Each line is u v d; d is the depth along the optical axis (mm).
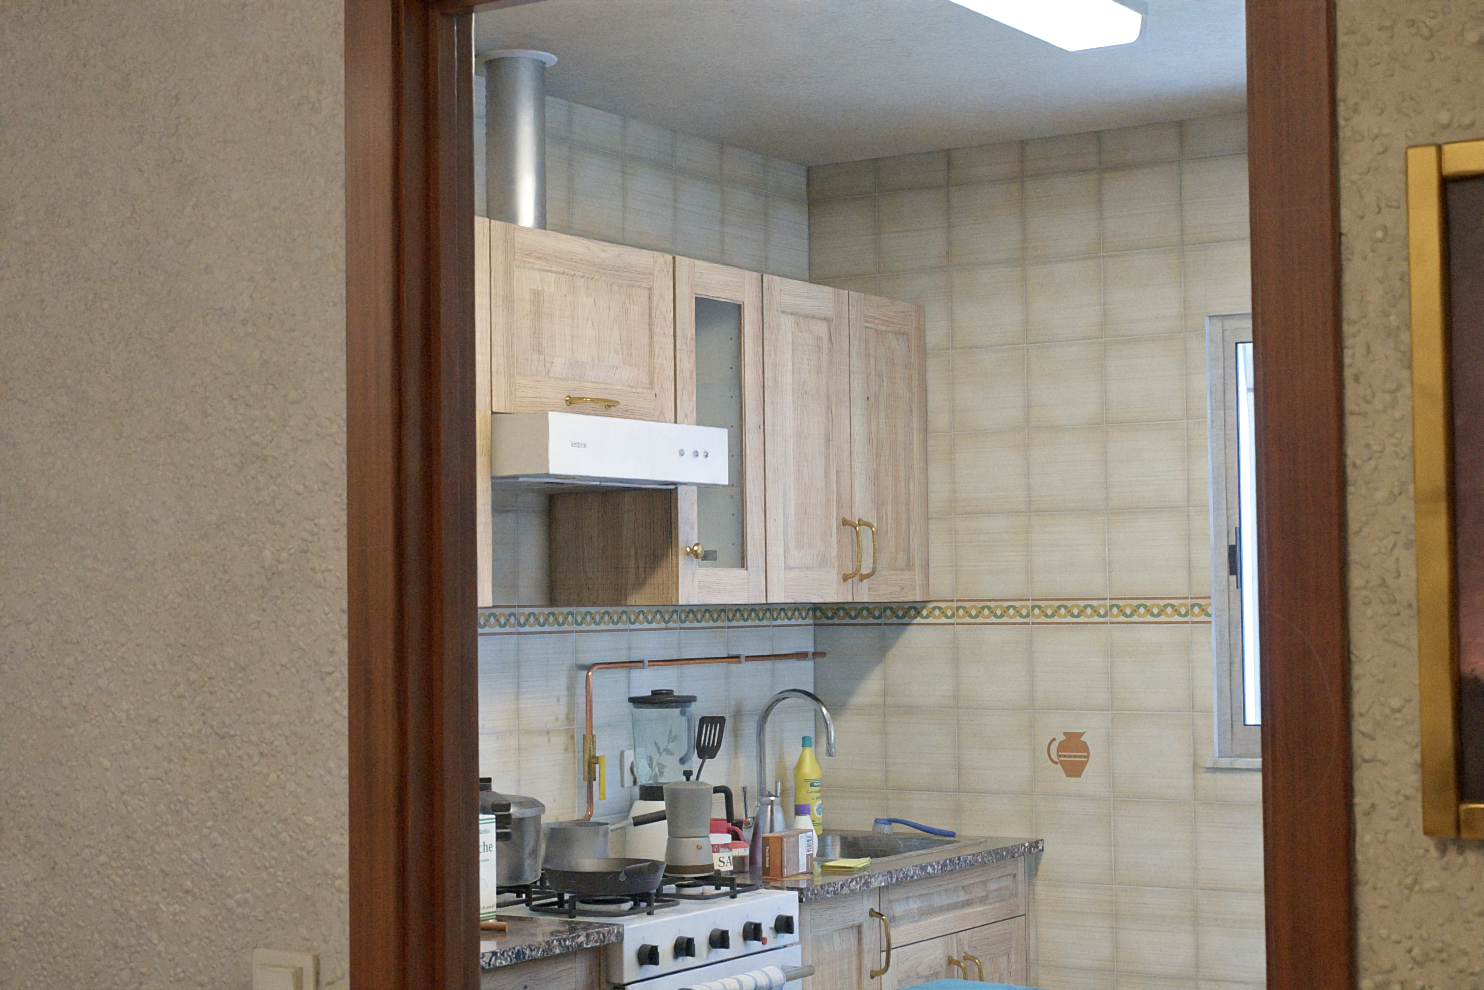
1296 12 1806
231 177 2405
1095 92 5295
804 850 5070
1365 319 1783
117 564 2474
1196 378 5575
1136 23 4465
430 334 2306
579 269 4764
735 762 5783
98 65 2512
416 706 2271
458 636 2307
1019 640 5796
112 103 2499
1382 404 1774
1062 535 5744
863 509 5665
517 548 5110
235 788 2377
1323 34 1794
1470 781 1725
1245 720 5524
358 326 2293
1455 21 1754
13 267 2572
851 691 6040
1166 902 5576
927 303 5958
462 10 2310
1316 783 1780
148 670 2446
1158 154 5642
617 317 4868
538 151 4853
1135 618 5638
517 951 4062
